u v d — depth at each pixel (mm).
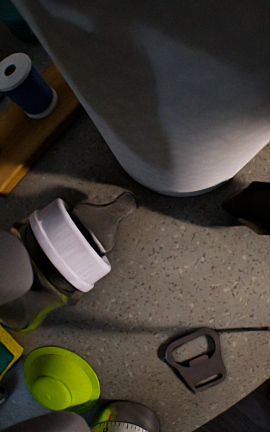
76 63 60
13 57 161
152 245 208
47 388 181
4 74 161
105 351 206
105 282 211
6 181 215
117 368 203
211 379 190
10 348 202
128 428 155
